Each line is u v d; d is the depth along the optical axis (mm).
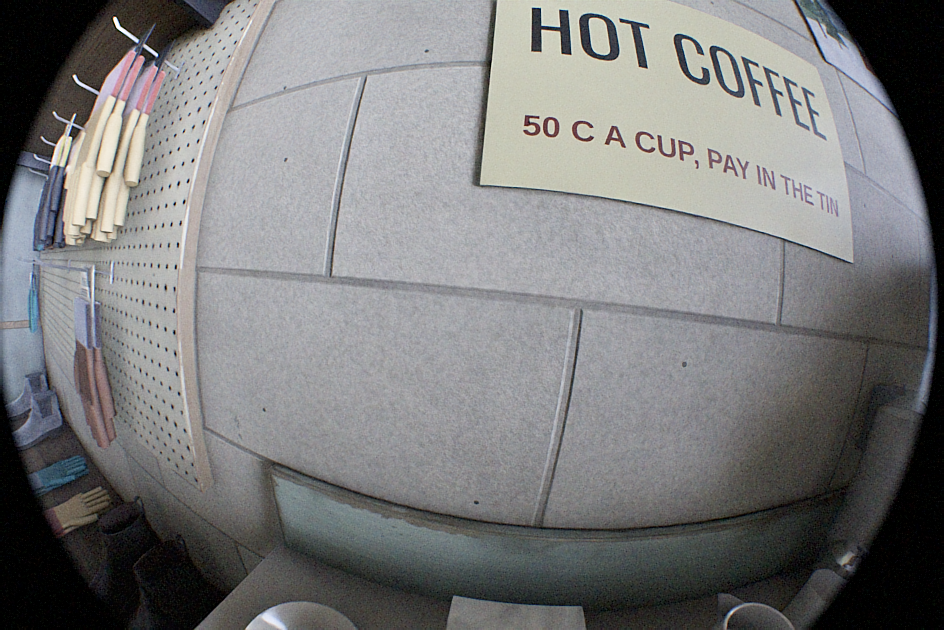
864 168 135
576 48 188
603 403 202
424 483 225
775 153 163
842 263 154
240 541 276
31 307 377
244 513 268
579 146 193
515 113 199
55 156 203
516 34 195
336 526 225
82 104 266
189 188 230
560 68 191
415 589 217
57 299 374
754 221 172
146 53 247
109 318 279
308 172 230
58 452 332
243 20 218
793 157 158
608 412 201
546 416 208
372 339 226
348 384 231
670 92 178
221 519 280
